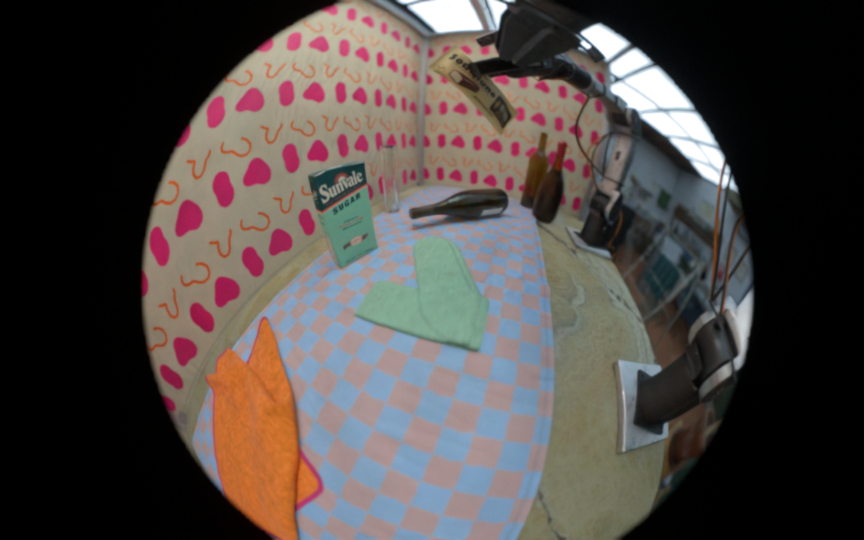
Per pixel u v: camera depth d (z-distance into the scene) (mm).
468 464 112
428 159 701
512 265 329
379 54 194
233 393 92
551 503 66
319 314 223
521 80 339
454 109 510
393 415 144
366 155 417
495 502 79
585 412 138
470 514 70
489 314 243
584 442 111
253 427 78
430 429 137
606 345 202
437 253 336
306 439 104
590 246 406
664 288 707
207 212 88
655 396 90
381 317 224
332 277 282
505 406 154
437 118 554
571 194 596
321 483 71
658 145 980
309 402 135
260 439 69
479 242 384
